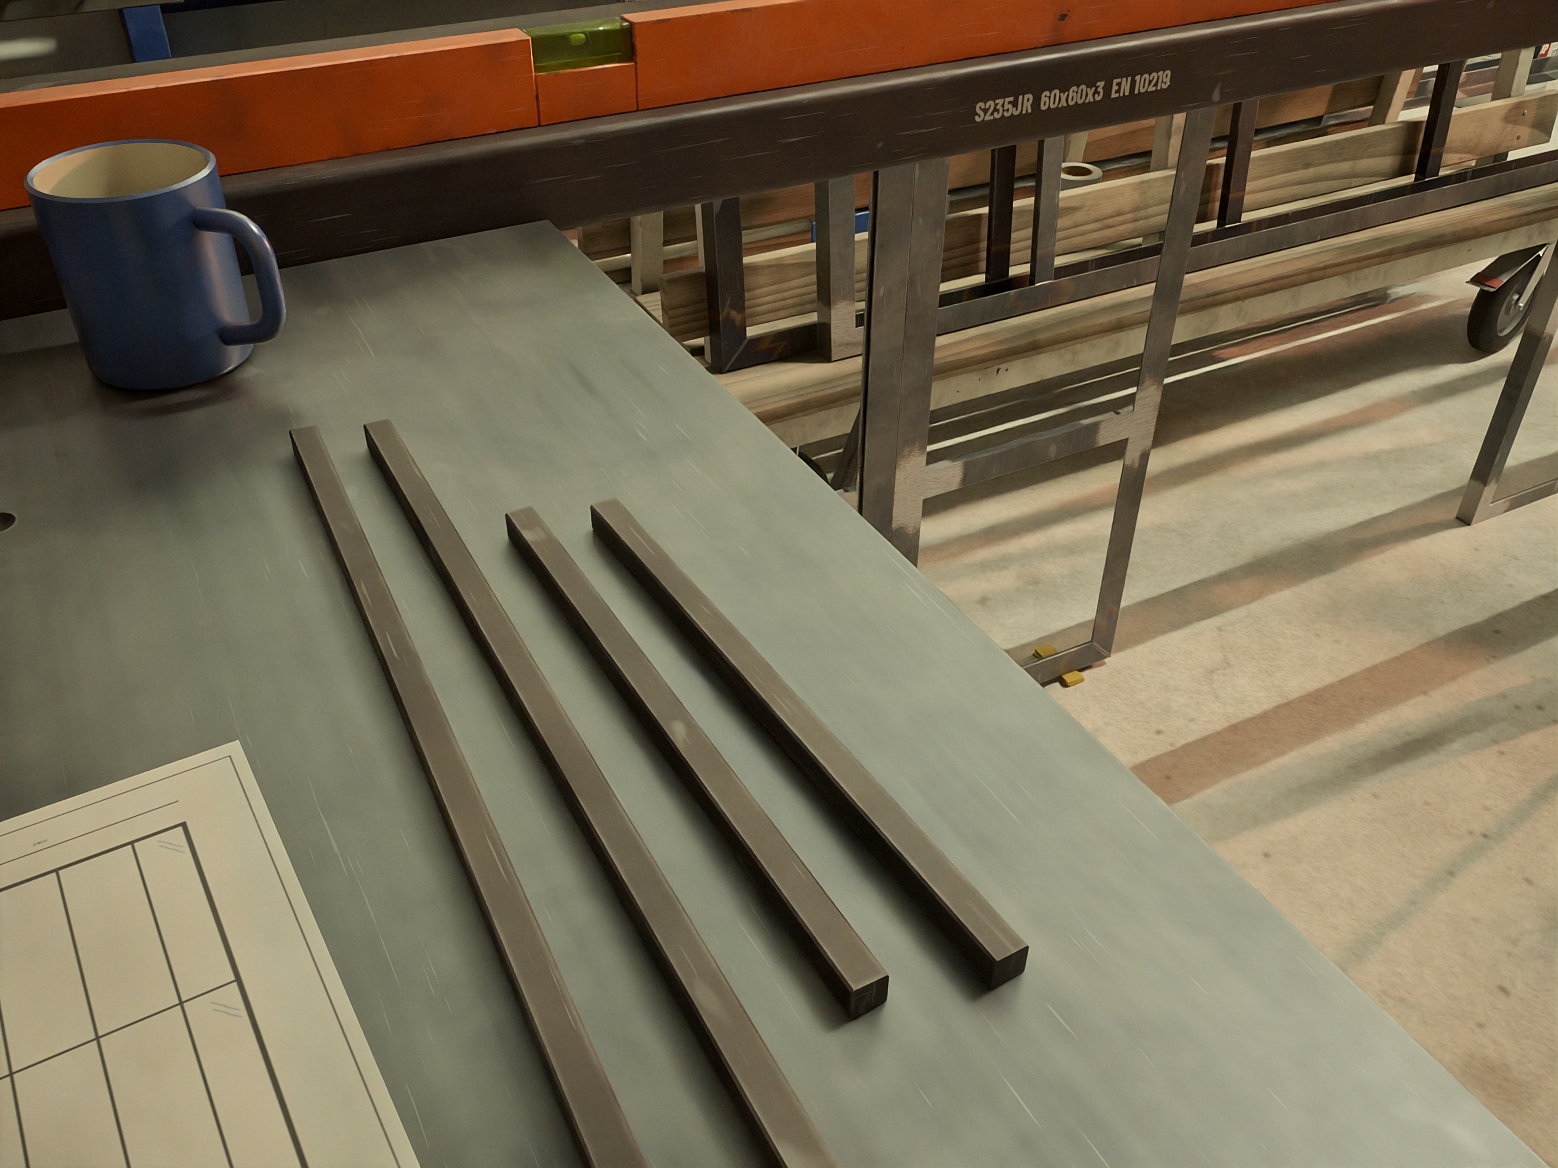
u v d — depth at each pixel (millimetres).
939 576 2058
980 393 2030
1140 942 391
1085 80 969
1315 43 1055
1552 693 1849
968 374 1997
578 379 663
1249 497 2239
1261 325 2754
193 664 489
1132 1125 345
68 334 699
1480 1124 346
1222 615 1984
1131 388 2537
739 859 413
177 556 542
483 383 659
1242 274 2208
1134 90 995
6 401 642
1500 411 2069
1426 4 1090
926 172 1308
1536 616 1986
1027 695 477
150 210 599
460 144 791
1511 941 1512
